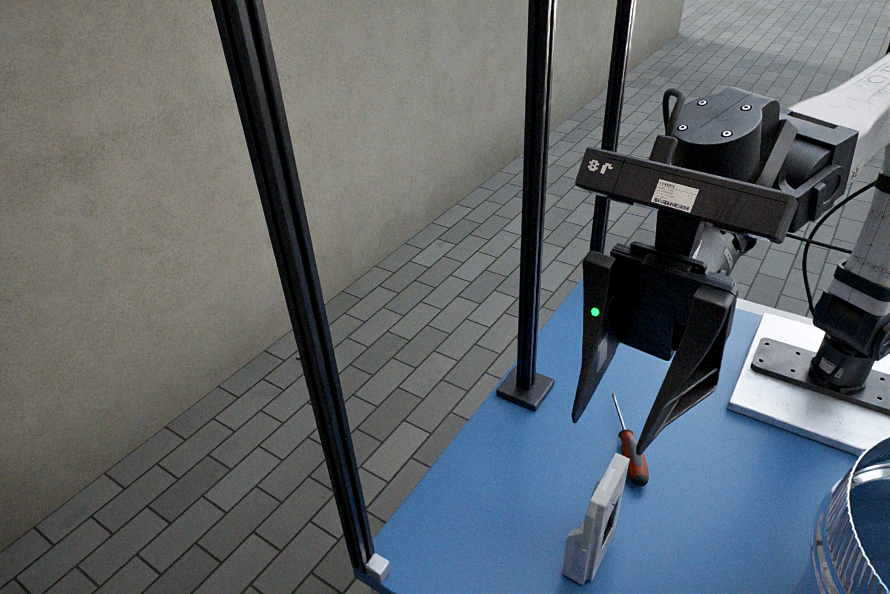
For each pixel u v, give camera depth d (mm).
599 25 3661
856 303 714
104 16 1376
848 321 730
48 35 1296
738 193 348
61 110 1362
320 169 2089
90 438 1673
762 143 429
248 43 337
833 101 493
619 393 847
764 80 4061
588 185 396
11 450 1502
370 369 2030
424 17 2298
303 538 1549
